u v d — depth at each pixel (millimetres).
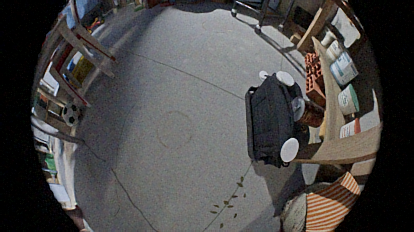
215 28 759
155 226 305
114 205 321
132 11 1228
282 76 312
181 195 394
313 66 520
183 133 493
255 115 444
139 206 351
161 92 567
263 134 360
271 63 628
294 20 771
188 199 386
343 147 115
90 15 1308
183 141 481
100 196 323
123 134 490
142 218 319
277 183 391
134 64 655
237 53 652
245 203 369
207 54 650
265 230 276
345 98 220
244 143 472
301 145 254
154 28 815
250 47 676
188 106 536
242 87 566
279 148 258
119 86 598
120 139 481
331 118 251
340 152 120
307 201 196
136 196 374
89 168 390
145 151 464
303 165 405
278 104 298
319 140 442
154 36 759
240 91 558
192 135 490
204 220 341
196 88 568
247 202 371
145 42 738
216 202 380
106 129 498
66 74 354
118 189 375
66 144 418
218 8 937
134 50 714
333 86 304
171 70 614
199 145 474
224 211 359
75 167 358
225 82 577
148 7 1072
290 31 827
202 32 741
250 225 310
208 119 513
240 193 392
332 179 249
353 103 162
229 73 597
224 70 604
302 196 255
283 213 287
